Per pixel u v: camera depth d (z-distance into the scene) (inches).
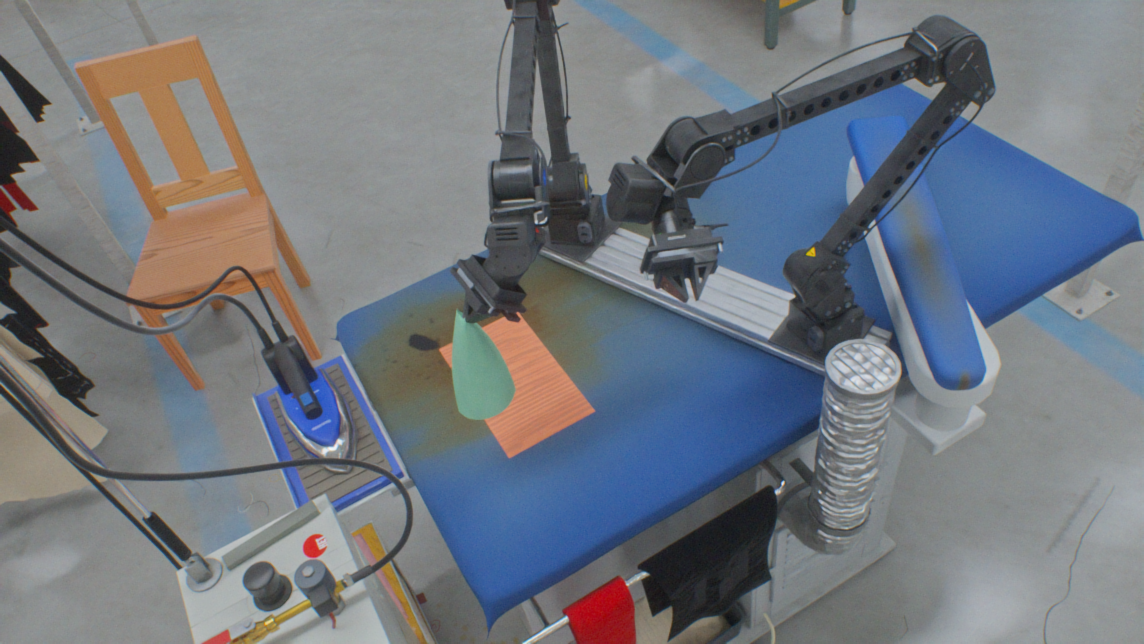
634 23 169.89
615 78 157.08
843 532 60.22
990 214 68.91
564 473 57.68
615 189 44.88
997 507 90.00
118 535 102.92
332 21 188.76
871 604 84.86
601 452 58.42
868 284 65.57
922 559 87.27
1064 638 80.21
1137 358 100.22
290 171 150.92
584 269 69.70
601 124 147.68
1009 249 65.97
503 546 54.36
